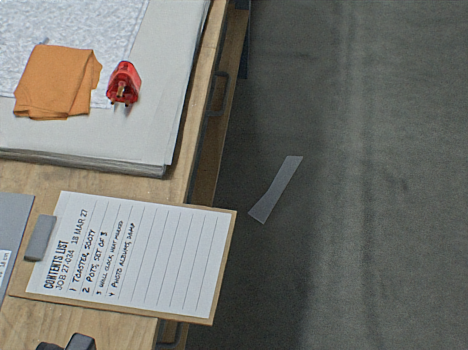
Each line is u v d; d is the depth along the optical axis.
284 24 3.548
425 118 3.286
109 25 2.180
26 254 1.842
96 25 2.179
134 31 2.169
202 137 2.228
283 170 3.140
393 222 3.031
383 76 3.399
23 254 1.855
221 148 2.846
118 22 2.185
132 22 2.186
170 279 1.823
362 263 2.940
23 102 2.023
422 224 3.027
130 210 1.916
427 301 2.864
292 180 3.125
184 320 1.774
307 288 2.886
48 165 1.988
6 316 1.780
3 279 1.819
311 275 2.913
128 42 2.149
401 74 3.405
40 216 1.895
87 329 1.766
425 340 2.787
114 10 2.208
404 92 3.355
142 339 1.754
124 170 1.975
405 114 3.295
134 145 1.980
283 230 3.009
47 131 2.000
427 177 3.137
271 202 3.064
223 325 2.810
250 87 3.363
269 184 3.114
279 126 3.259
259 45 3.483
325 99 3.333
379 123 3.271
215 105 2.945
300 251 2.964
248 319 2.823
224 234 1.885
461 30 3.537
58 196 1.937
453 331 2.805
